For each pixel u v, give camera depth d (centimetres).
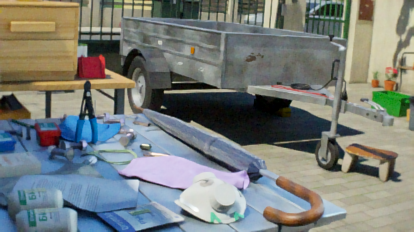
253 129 444.6
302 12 712.1
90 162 100.1
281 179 92.4
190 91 607.0
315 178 326.2
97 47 571.8
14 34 151.9
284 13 682.6
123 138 118.0
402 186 319.6
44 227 67.0
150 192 91.4
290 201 91.8
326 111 548.4
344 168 341.2
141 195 89.6
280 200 92.0
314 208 80.3
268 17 707.4
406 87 736.1
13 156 97.2
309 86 377.4
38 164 94.9
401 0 732.6
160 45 448.4
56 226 67.7
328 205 90.9
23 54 154.7
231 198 80.7
